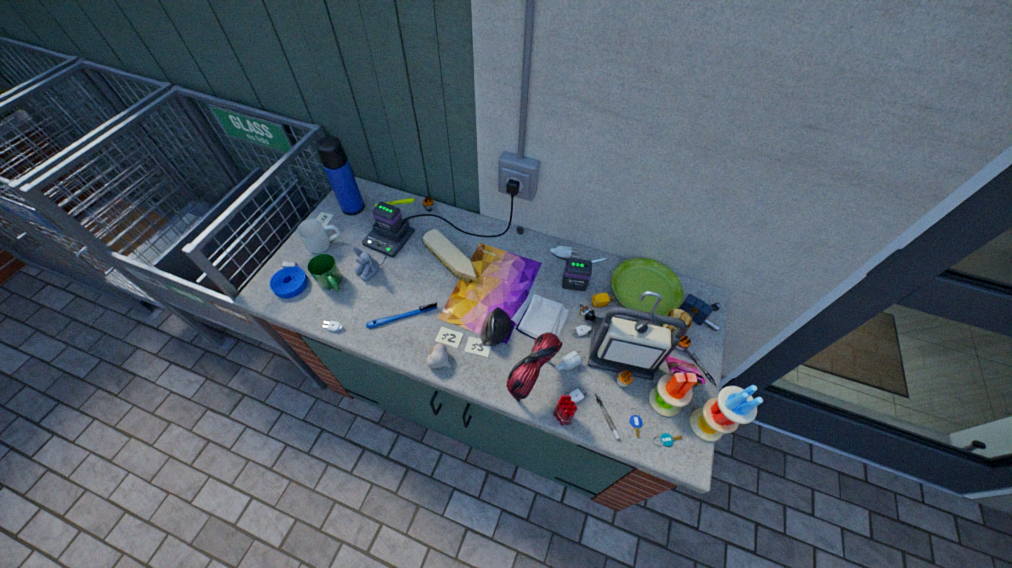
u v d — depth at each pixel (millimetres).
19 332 2013
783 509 1636
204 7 1167
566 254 1278
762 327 1331
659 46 814
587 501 1641
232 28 1194
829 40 712
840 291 1113
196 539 1551
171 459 1704
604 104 947
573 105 977
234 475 1673
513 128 1090
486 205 1365
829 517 1622
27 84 1451
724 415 900
